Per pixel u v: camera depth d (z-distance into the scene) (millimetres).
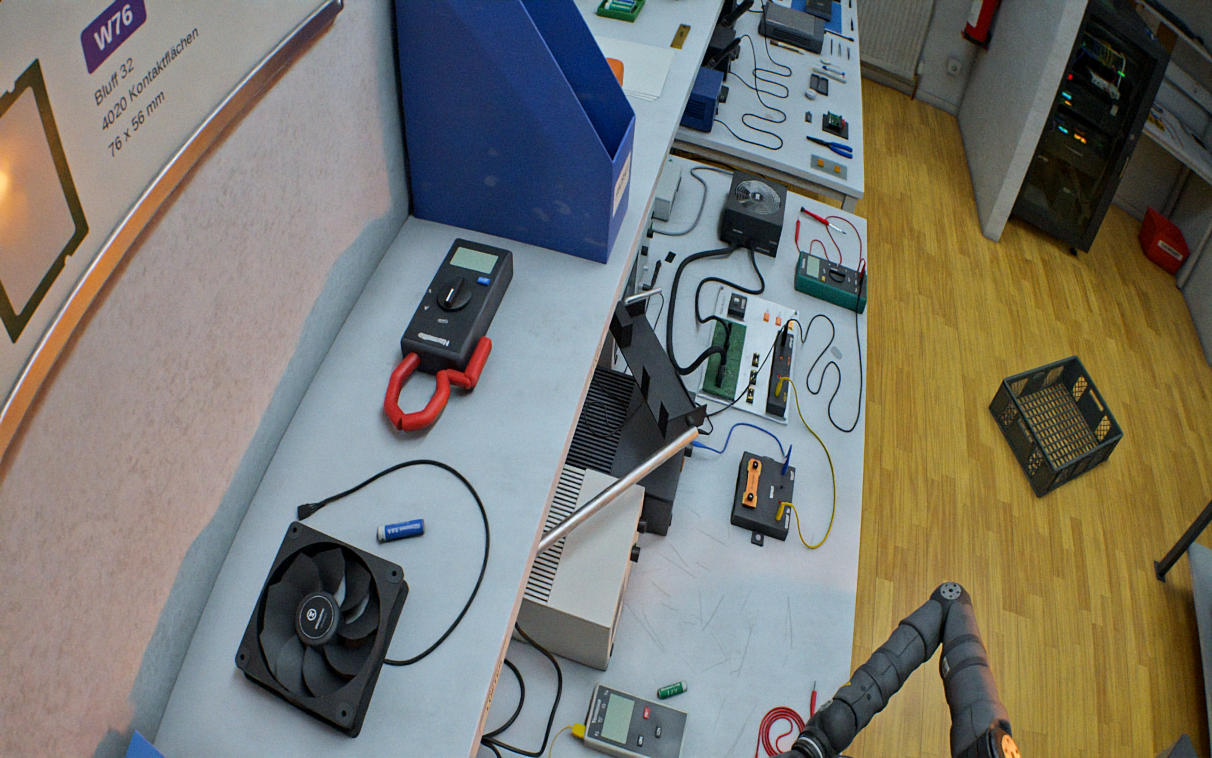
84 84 253
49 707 312
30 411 277
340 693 477
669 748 1066
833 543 1324
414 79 646
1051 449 2619
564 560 1080
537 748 1074
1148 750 1964
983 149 3431
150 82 312
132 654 413
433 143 700
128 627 406
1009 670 2095
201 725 463
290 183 525
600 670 1152
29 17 188
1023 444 2520
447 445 626
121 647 398
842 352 1582
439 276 686
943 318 2917
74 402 319
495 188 726
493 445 631
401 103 684
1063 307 3145
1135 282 3462
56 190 257
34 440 284
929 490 2427
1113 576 2333
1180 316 3410
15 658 277
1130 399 2884
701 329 1562
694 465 1377
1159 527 2496
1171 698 2076
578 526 1112
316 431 617
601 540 1104
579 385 676
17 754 275
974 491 2451
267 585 510
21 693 282
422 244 757
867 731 1959
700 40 1087
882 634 2123
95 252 306
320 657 501
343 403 636
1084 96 2849
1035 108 2737
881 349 2754
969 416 2639
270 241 518
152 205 347
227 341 489
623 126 741
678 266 1659
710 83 1974
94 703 365
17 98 202
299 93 496
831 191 2024
